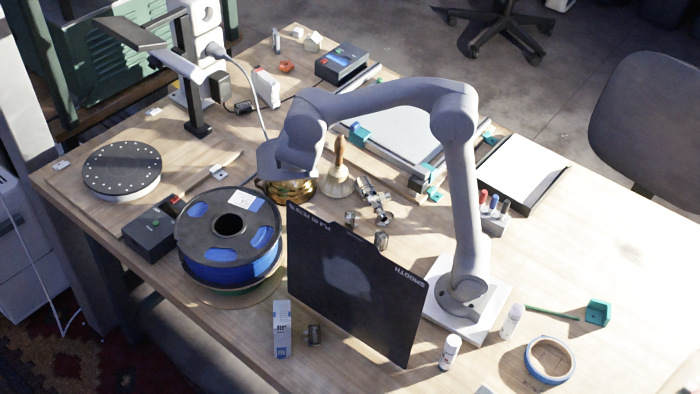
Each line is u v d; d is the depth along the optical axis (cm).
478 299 116.5
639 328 119.3
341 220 133.4
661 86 150.3
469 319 116.3
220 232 117.9
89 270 170.8
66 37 143.6
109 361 186.2
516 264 128.2
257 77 156.0
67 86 159.0
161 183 135.8
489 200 140.5
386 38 321.1
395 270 92.6
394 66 304.1
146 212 125.1
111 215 128.5
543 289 124.2
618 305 122.8
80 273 168.5
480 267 107.9
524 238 133.3
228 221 117.1
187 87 137.9
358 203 137.2
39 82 167.0
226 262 107.7
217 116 154.5
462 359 112.2
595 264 129.6
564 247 132.3
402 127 153.5
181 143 145.1
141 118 152.1
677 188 158.5
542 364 112.6
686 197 157.9
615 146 166.0
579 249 132.2
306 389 106.2
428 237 131.7
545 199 142.0
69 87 158.5
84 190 132.8
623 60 156.4
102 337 191.5
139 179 131.4
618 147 165.5
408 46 317.2
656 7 343.6
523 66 311.6
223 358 190.1
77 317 195.8
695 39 340.5
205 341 193.6
